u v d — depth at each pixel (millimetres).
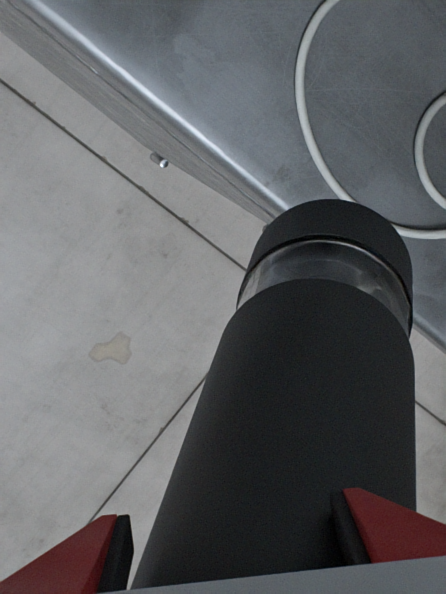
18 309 1436
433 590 87
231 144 507
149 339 1505
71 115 1378
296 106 511
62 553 144
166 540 168
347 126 522
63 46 682
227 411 202
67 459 1524
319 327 231
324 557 155
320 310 240
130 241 1453
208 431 199
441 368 1666
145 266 1470
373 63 516
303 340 224
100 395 1509
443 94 530
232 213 1485
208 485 176
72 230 1425
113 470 1551
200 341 1529
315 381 206
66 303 1453
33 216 1403
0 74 1337
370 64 516
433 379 1668
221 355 240
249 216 1494
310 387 204
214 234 1486
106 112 1142
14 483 1511
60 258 1431
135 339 1499
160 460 1569
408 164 538
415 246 554
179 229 1469
